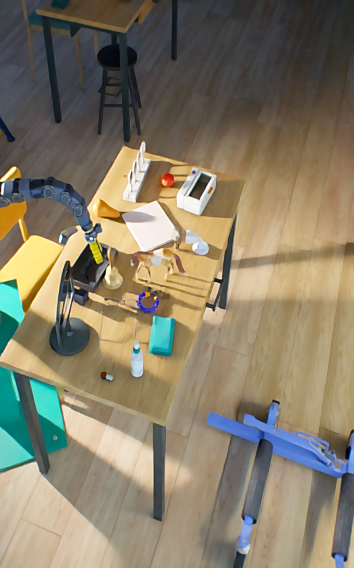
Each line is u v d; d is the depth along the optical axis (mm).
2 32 5059
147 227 2435
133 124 4252
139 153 2769
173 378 1982
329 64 4877
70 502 2488
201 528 2436
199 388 2859
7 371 2478
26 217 3593
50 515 2451
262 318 3148
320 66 4852
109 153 4026
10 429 2676
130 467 2593
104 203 2447
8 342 2249
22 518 2439
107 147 4068
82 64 4757
